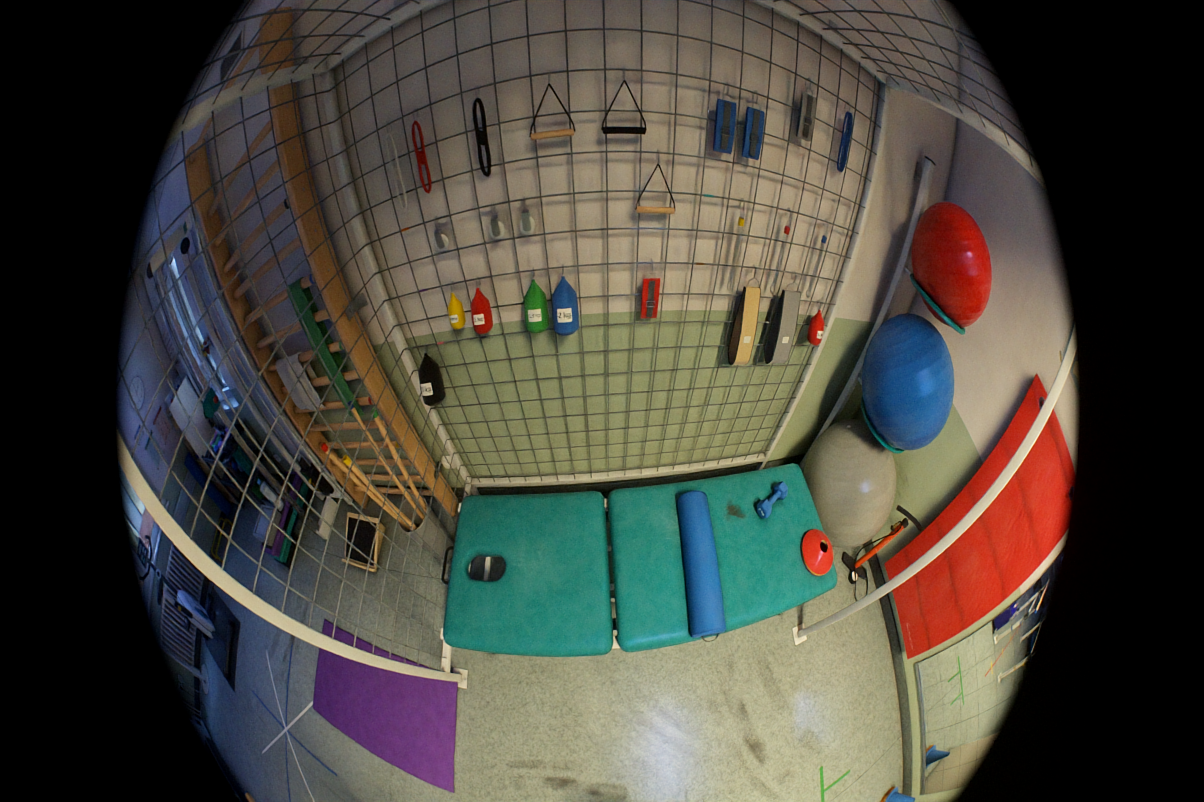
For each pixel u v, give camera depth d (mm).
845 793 471
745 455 1719
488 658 1233
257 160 374
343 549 1500
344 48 310
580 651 903
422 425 1372
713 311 1067
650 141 692
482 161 651
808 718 877
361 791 548
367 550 1476
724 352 1196
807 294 1009
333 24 241
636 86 591
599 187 777
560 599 1007
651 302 975
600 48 520
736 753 872
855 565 1309
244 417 1198
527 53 512
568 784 854
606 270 952
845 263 884
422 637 1254
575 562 1096
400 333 1000
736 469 1793
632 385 1289
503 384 1239
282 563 1254
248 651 702
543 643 911
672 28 474
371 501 1756
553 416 1331
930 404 643
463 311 931
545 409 1351
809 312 1065
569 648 905
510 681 1170
